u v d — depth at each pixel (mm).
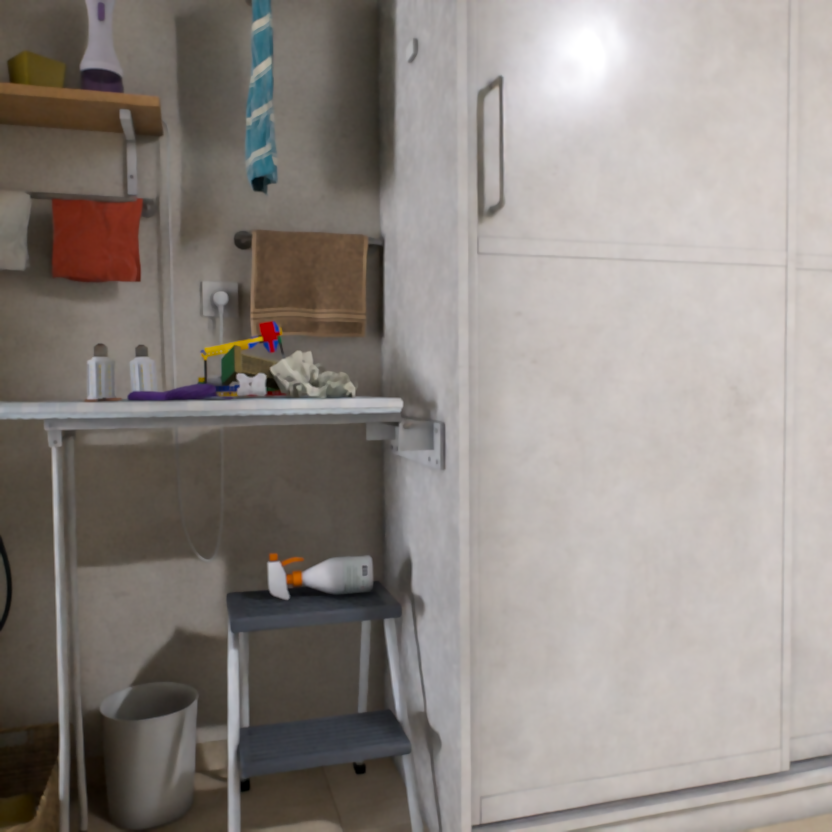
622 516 1491
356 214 1913
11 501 1724
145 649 1815
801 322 1624
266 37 1592
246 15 1824
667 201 1492
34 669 1750
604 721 1497
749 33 1528
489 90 1384
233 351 1489
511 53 1393
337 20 1883
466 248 1365
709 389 1534
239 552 1866
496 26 1383
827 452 1655
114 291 1767
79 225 1669
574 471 1459
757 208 1549
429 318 1533
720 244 1528
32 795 1594
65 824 1370
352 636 1951
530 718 1453
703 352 1527
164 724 1613
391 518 1867
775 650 1601
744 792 1571
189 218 1806
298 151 1869
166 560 1820
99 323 1761
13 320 1712
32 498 1736
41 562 1746
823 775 1625
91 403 1319
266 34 1592
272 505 1883
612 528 1486
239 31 1821
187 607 1837
